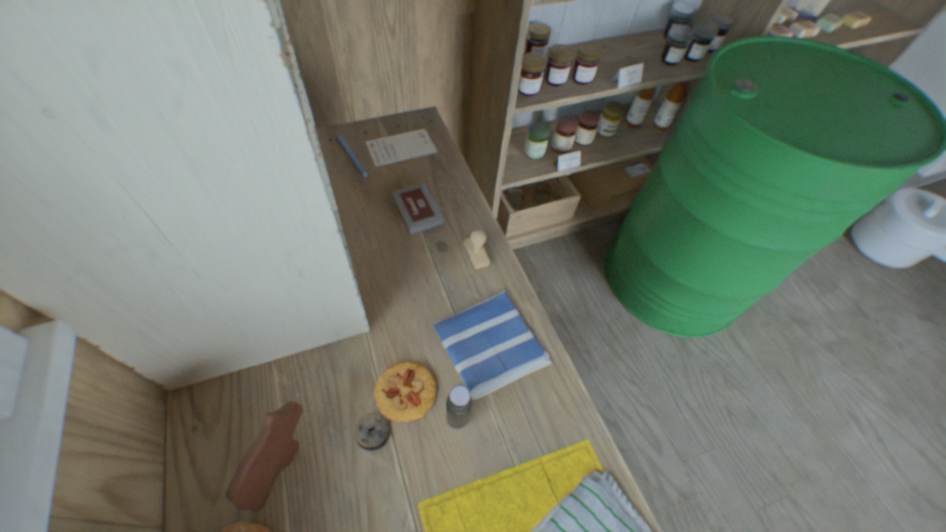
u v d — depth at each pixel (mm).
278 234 442
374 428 587
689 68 1408
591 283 1828
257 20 282
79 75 272
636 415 1517
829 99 1125
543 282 1822
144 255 404
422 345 668
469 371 632
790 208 1102
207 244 420
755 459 1447
